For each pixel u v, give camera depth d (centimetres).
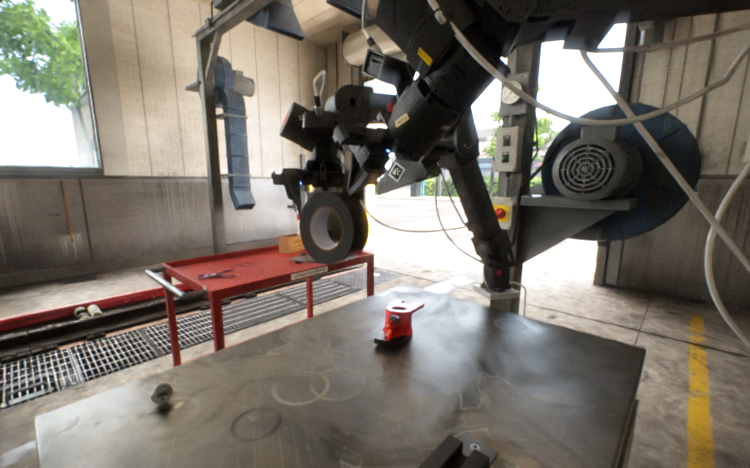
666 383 194.4
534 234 166.9
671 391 187.0
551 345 57.6
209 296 121.7
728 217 306.6
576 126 159.3
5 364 213.6
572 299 330.9
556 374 49.0
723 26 293.3
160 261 472.6
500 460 34.0
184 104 474.0
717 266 315.7
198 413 40.8
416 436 37.2
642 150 143.5
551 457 34.4
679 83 316.8
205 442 36.3
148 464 33.5
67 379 210.7
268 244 592.9
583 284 378.5
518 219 166.0
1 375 201.9
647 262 350.9
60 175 390.2
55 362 230.3
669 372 205.5
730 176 302.2
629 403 42.7
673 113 322.3
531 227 167.4
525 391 45.1
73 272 405.9
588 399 43.5
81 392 185.6
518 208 152.1
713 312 298.8
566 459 34.1
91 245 418.9
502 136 158.6
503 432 37.8
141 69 433.2
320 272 155.0
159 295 324.7
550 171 169.5
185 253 495.2
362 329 63.7
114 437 37.0
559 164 132.6
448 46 27.0
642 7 25.6
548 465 33.4
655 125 140.1
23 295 340.5
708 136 308.4
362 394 44.4
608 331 261.1
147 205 457.0
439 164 74.0
